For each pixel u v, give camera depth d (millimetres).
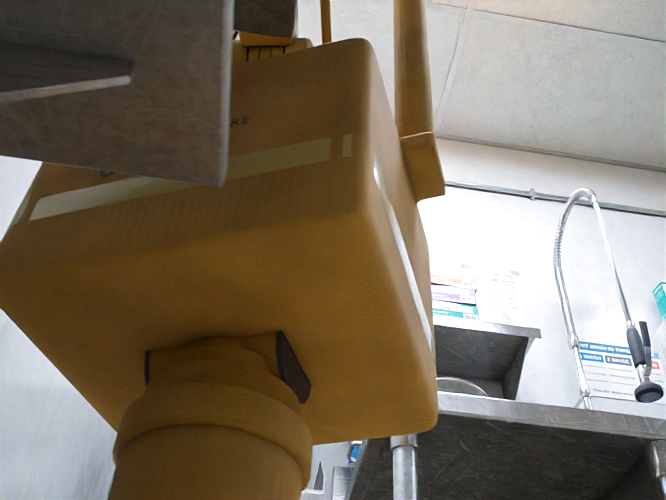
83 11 380
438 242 2565
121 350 696
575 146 3016
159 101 418
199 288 629
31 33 390
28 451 1078
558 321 2400
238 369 627
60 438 1236
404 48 1031
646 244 2746
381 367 704
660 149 3015
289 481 596
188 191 642
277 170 628
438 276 2093
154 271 616
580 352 2319
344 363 701
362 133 641
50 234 654
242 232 590
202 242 597
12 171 882
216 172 454
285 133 664
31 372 1045
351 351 687
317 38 2700
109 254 615
